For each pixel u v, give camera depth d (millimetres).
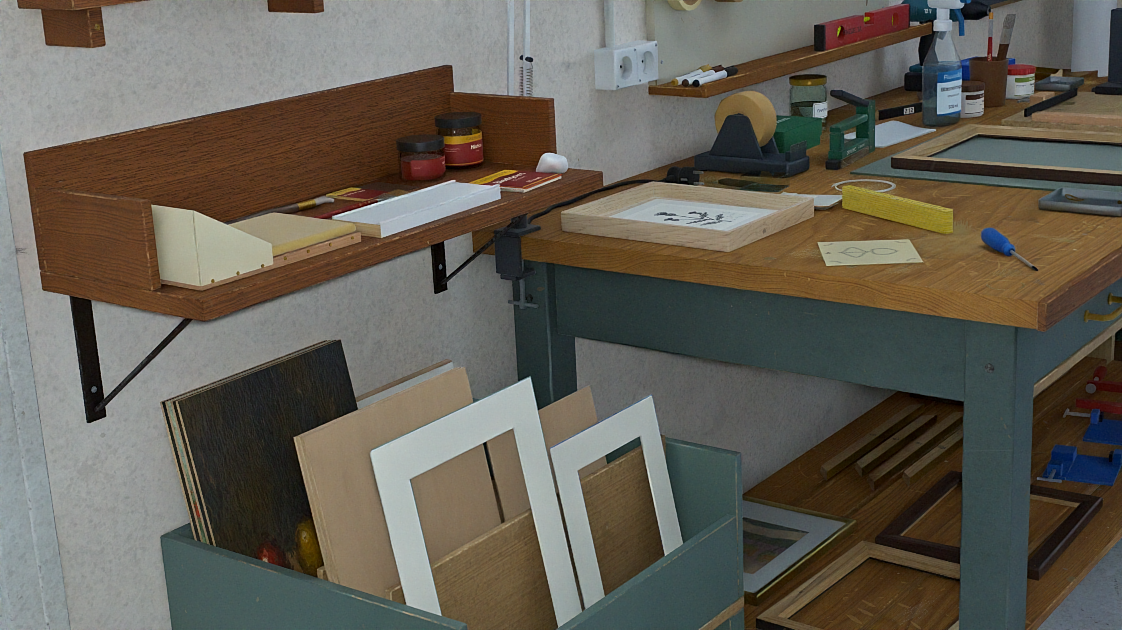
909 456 3216
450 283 2512
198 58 2053
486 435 2020
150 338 2048
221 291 1770
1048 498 3008
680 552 2184
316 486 1935
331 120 2236
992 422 2129
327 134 2234
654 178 2843
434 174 2293
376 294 2378
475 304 2568
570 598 2124
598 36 2744
